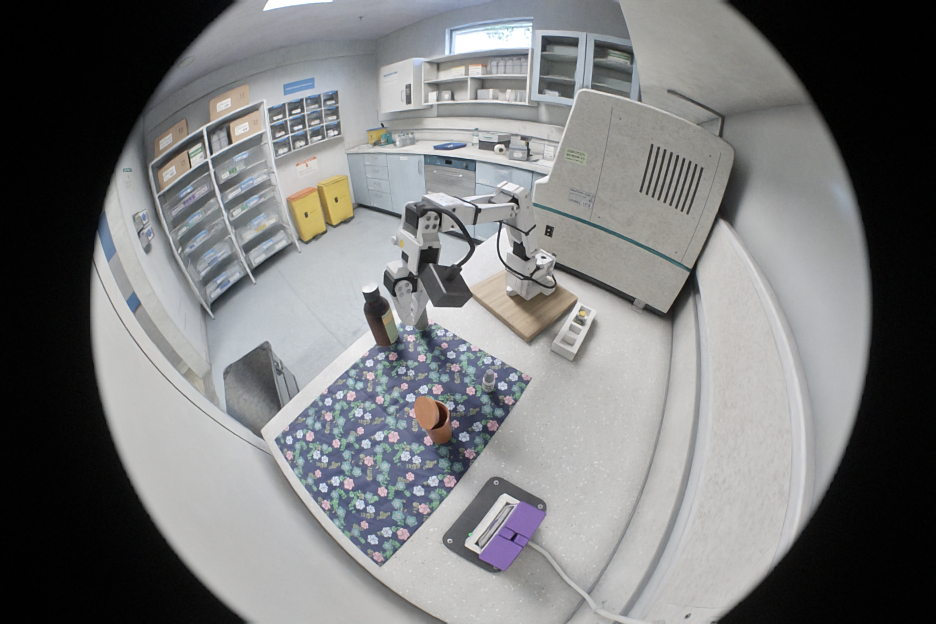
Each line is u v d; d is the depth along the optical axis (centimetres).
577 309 51.1
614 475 28.9
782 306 12.9
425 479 29.2
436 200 27.0
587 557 19.8
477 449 33.0
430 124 233.2
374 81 223.8
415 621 11.6
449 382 41.0
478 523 24.4
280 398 86.4
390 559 19.6
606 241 52.1
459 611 14.2
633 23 12.5
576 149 43.4
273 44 73.5
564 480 29.3
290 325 161.0
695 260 40.2
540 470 30.7
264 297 182.7
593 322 51.8
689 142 27.7
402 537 22.4
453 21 132.6
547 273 54.9
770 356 11.3
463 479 29.7
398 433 33.9
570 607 13.6
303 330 158.6
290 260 226.6
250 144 143.9
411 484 28.4
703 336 34.0
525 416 37.1
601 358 45.1
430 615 14.6
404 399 38.2
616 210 46.4
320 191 244.7
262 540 9.3
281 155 179.3
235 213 152.9
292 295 185.6
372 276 205.2
